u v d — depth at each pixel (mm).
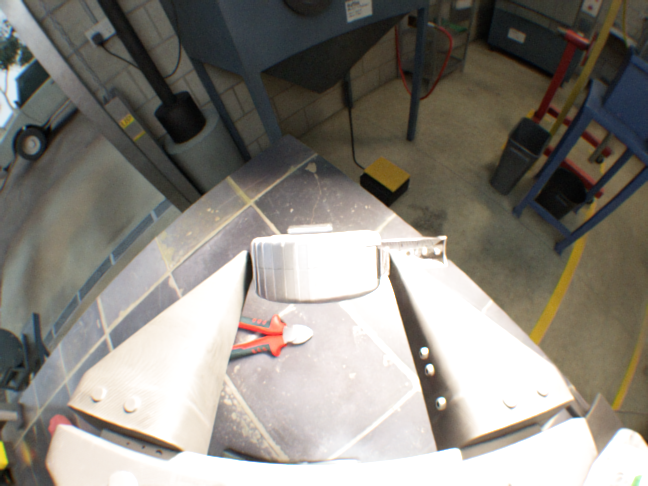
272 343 299
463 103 1696
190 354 63
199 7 464
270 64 622
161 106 862
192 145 932
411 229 350
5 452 203
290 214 391
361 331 303
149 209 1696
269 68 683
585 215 1153
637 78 346
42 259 1796
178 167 1041
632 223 1045
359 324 307
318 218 380
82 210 1935
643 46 256
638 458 93
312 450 248
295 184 415
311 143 1686
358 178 1494
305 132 1748
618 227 1065
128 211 1743
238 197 423
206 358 67
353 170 1526
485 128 1552
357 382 278
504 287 1093
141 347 61
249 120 1368
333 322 313
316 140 1692
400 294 103
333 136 1686
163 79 749
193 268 377
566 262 1070
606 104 524
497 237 1207
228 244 385
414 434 240
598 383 761
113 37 583
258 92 667
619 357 771
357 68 1607
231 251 379
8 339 588
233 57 573
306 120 1673
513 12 1515
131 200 1795
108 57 625
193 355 63
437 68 1781
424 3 758
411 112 1366
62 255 1728
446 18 1719
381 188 1320
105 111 721
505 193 1284
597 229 1098
